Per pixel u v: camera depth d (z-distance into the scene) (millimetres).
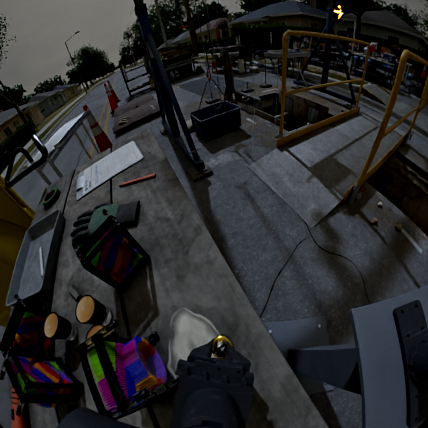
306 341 752
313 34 1094
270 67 4759
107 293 318
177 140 2048
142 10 1081
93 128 1856
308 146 1729
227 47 4491
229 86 2927
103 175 618
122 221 418
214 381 129
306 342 749
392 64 2917
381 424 85
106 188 563
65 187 652
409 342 136
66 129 1039
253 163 1755
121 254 294
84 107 1672
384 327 174
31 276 366
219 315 266
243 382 126
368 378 139
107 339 171
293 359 644
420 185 1352
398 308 174
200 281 310
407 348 132
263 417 157
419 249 830
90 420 58
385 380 125
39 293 303
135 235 405
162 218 424
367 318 193
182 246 364
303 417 144
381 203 1140
